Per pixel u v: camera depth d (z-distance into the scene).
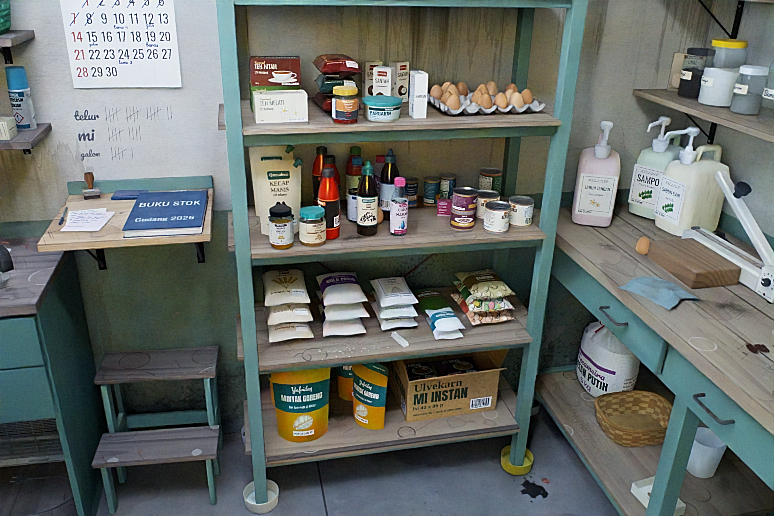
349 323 2.068
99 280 2.132
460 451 2.423
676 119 2.353
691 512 1.934
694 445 2.042
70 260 2.014
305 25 1.950
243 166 1.684
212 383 2.277
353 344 2.037
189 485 2.235
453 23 2.042
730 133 2.165
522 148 2.268
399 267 2.354
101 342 2.222
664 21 2.190
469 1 1.648
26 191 1.970
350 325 2.066
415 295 2.276
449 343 2.054
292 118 1.711
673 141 2.388
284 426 2.136
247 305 1.847
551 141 1.875
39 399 1.751
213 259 2.188
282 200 1.853
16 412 1.751
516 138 2.166
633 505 1.956
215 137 2.027
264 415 2.275
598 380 2.366
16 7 1.769
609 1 2.121
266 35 1.938
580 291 2.105
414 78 1.747
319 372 2.100
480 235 1.925
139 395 2.337
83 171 1.982
